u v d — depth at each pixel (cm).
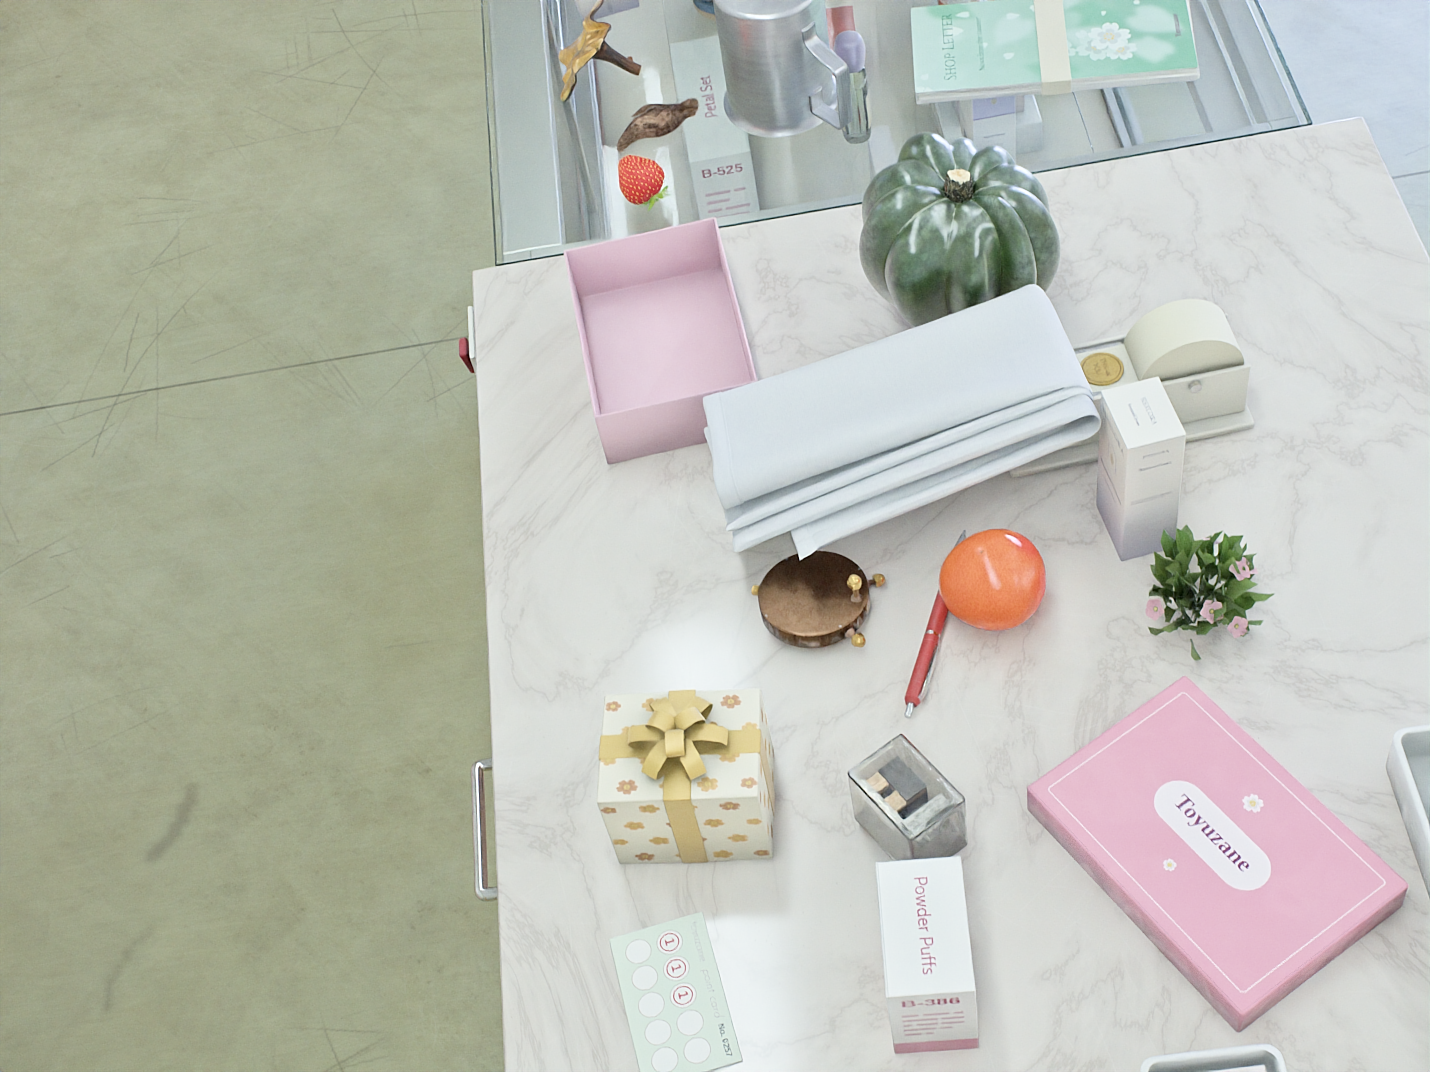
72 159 300.5
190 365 270.5
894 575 121.8
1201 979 101.7
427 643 236.6
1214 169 139.8
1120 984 103.9
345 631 239.3
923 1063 102.6
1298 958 101.0
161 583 247.5
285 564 246.9
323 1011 209.0
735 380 133.1
